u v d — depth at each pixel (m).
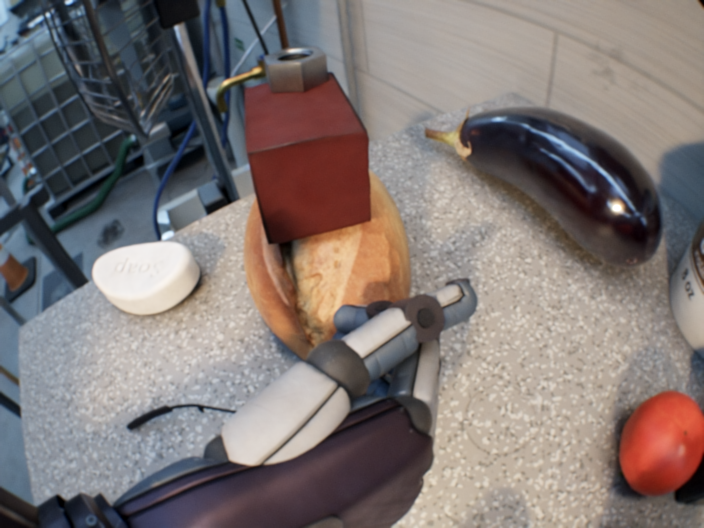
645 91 0.270
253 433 0.087
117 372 0.245
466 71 0.495
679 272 0.215
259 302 0.214
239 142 1.768
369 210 0.188
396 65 0.630
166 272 0.258
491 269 0.267
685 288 0.201
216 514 0.071
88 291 0.299
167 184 2.005
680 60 0.211
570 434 0.186
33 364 0.254
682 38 0.195
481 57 0.454
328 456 0.087
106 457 0.204
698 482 0.125
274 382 0.100
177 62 0.443
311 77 0.182
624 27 0.248
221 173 0.591
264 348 0.248
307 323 0.204
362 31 0.656
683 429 0.126
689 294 0.195
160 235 1.425
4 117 3.362
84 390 0.237
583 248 0.254
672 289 0.223
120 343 0.261
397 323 0.111
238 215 0.333
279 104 0.177
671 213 0.281
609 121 0.332
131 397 0.232
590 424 0.186
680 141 0.258
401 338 0.110
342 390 0.098
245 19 1.163
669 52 0.218
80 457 0.203
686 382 0.184
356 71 0.756
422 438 0.097
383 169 0.350
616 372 0.203
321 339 0.200
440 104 0.588
